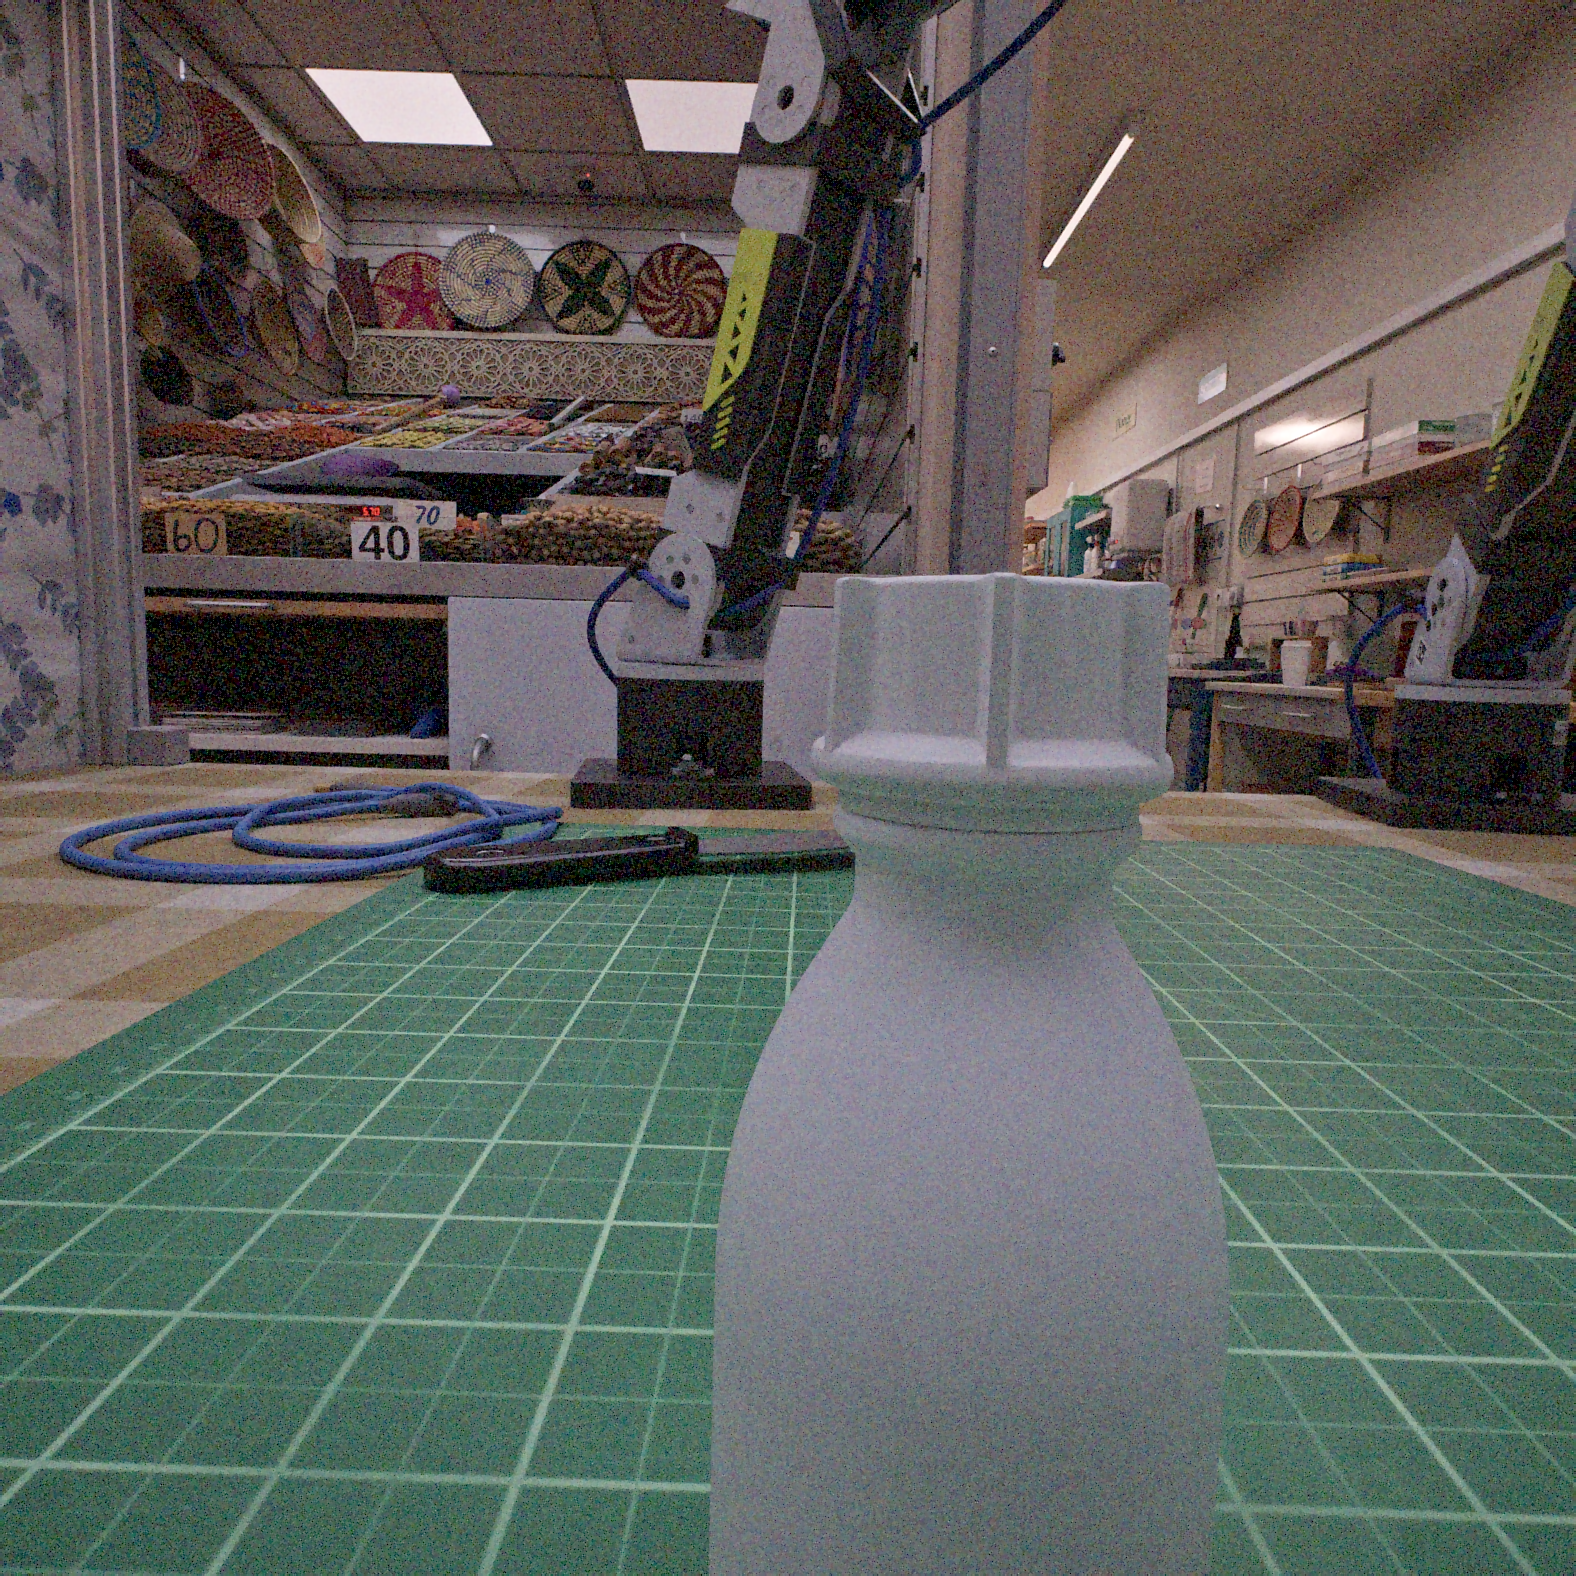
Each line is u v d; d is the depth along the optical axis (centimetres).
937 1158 6.5
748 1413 7.3
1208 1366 6.9
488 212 494.4
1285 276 441.2
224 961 29.6
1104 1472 6.4
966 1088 6.6
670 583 63.3
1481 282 308.9
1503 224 305.5
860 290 144.1
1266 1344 13.6
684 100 406.9
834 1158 6.8
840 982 7.4
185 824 48.4
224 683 184.0
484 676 134.0
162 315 353.8
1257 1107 21.0
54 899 36.1
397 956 29.6
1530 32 293.3
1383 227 368.2
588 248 493.1
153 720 142.6
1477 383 315.0
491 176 475.8
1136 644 7.0
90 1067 21.3
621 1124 19.4
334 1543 10.2
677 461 268.9
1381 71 314.1
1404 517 350.6
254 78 399.0
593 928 33.2
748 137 57.7
